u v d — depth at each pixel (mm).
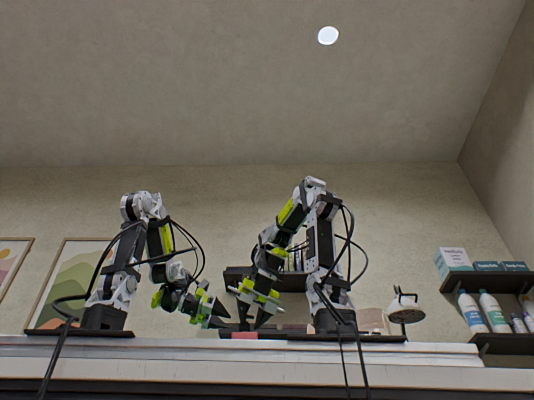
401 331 1963
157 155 3165
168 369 676
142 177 3144
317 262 908
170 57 2549
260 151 3090
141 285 2400
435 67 2524
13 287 2438
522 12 2246
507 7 2241
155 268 1126
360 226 2648
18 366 694
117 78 2675
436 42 2406
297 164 3158
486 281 2139
